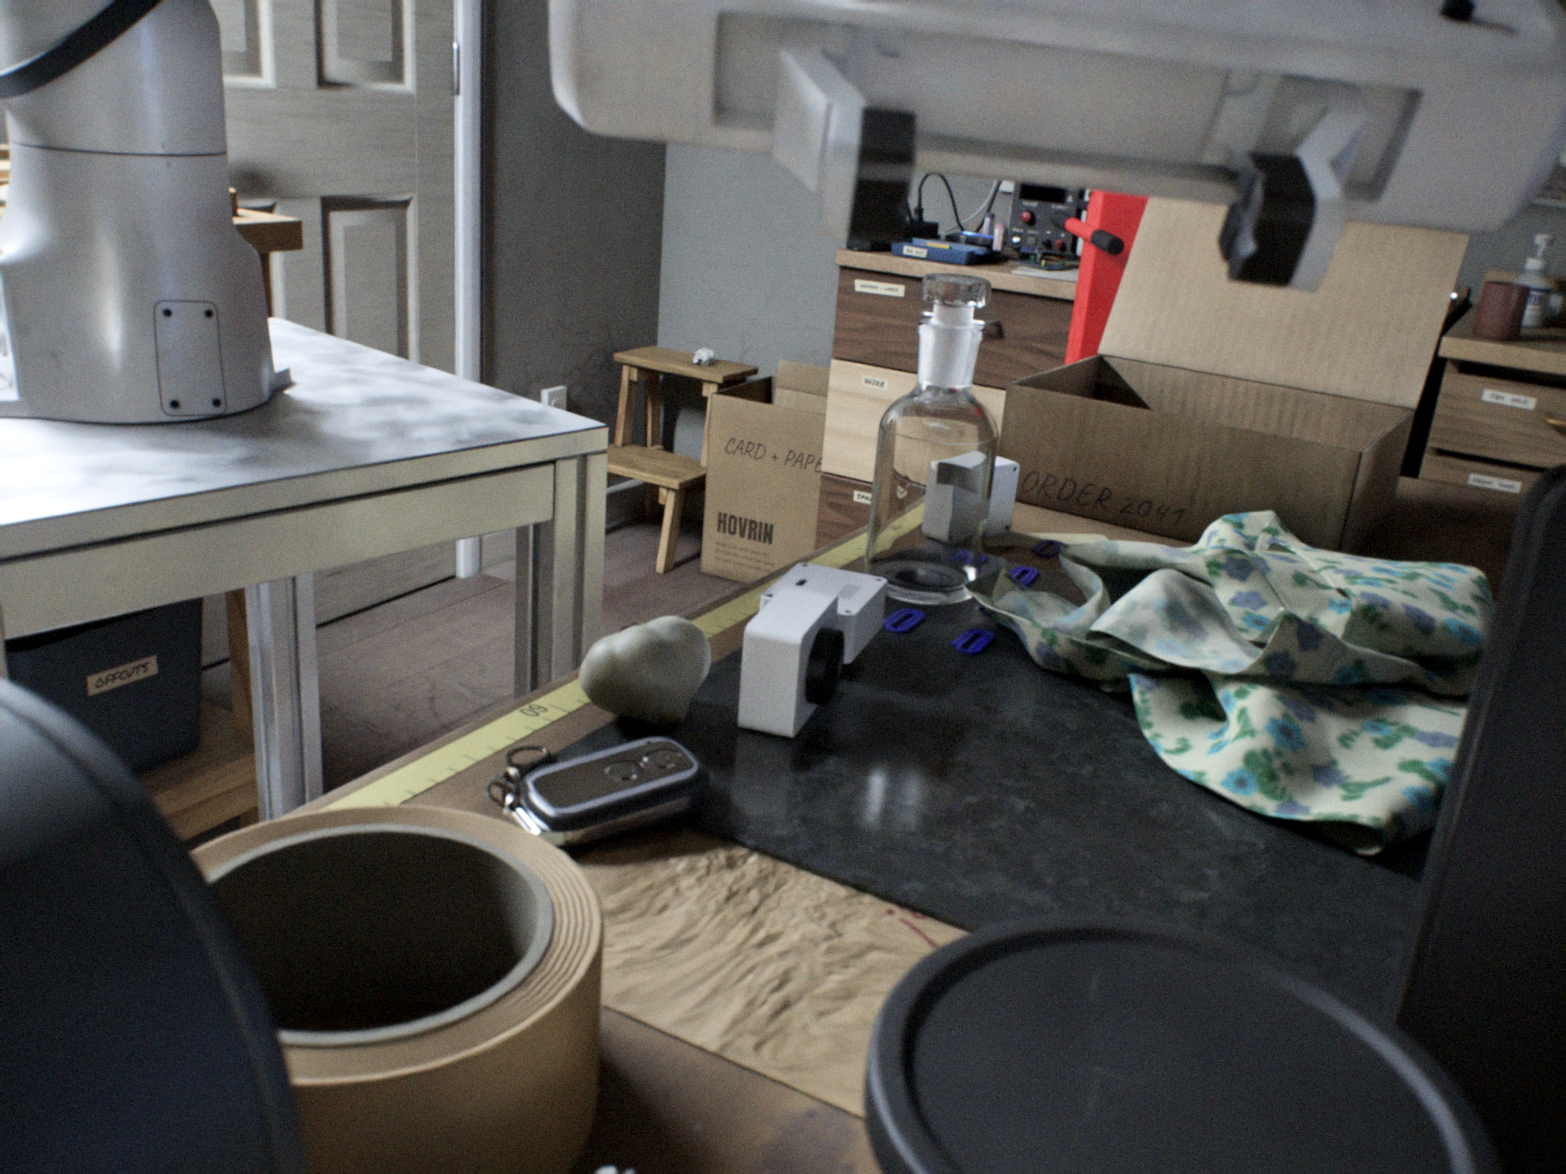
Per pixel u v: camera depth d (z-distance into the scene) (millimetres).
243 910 322
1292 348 869
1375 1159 205
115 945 147
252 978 156
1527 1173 311
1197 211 917
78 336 749
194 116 748
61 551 623
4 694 166
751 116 282
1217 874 436
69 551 626
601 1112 321
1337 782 480
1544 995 299
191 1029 150
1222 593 595
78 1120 139
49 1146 136
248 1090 154
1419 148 269
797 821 447
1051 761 501
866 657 579
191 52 737
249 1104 154
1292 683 526
